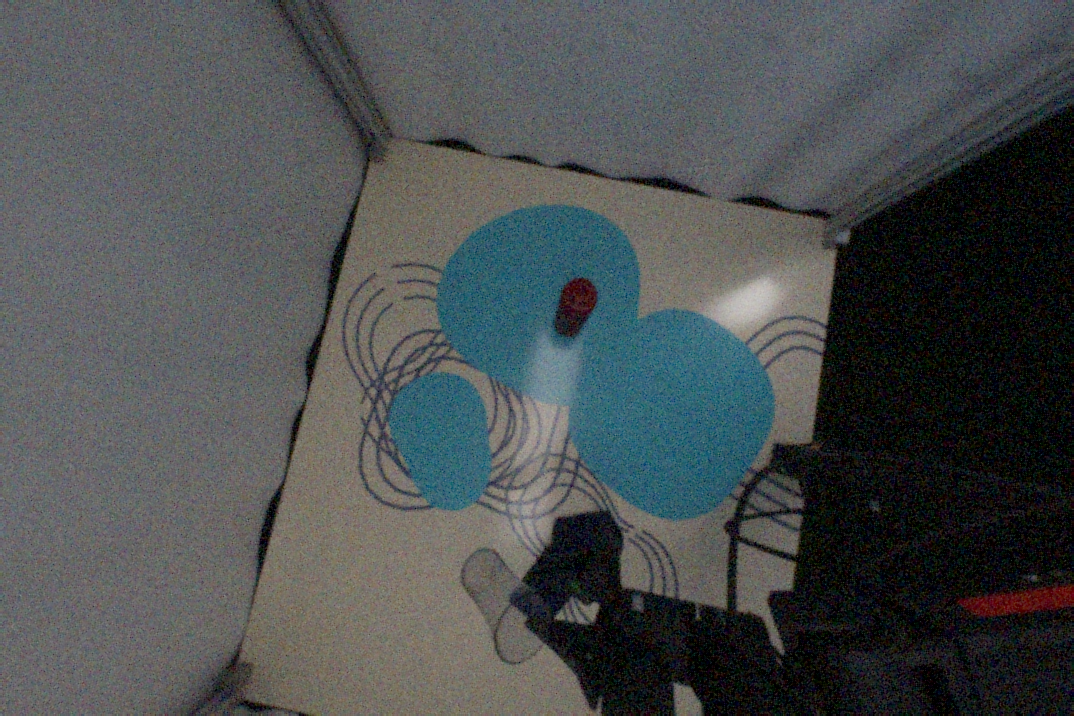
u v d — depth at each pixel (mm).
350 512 591
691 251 631
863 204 565
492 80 499
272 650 571
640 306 622
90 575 356
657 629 253
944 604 214
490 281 627
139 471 373
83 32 276
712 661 222
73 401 308
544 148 606
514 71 485
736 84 448
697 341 616
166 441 399
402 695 564
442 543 586
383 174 647
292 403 582
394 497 593
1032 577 214
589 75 470
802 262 628
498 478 595
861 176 546
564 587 292
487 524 588
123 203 316
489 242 634
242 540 550
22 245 265
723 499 591
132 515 373
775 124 476
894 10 335
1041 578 212
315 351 938
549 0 385
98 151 295
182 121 355
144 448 377
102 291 319
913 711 190
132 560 393
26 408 281
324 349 617
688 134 539
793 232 634
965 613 205
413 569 582
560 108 520
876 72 395
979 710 183
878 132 465
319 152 531
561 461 597
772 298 623
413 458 599
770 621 572
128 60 305
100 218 302
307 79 483
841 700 206
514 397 608
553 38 422
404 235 636
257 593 579
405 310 623
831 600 228
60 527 315
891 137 467
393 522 589
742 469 595
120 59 300
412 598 578
